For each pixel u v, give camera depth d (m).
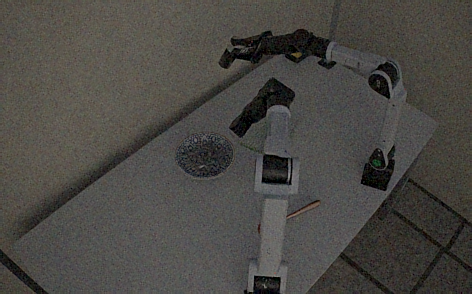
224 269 1.086
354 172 1.301
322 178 1.286
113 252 1.113
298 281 1.061
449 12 1.457
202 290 1.044
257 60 1.147
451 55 1.566
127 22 1.107
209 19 1.349
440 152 1.906
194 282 1.059
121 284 1.049
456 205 1.997
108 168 1.411
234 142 1.385
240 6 1.422
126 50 1.167
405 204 2.054
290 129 1.411
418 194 2.094
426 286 1.743
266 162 0.843
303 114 1.473
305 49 1.099
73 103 1.130
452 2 1.419
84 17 0.989
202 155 1.329
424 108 1.843
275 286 0.910
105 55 1.119
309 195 1.245
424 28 1.597
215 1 1.316
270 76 1.612
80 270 1.070
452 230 1.937
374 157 1.165
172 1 1.182
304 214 1.200
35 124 1.064
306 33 1.086
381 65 1.001
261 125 1.424
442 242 1.895
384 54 1.852
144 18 1.144
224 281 1.062
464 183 1.878
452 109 1.713
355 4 1.809
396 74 1.003
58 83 1.049
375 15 1.760
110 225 1.171
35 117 1.051
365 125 1.439
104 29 1.062
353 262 1.853
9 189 1.110
